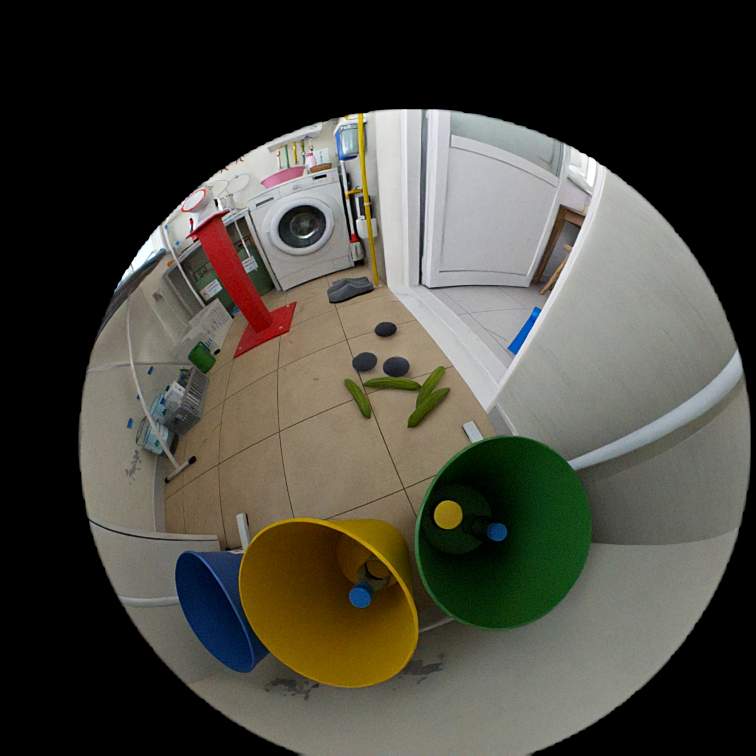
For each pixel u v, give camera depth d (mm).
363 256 924
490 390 583
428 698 97
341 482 470
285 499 447
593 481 254
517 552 272
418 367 615
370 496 458
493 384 593
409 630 150
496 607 162
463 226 525
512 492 326
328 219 599
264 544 168
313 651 132
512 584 205
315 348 666
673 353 67
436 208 418
